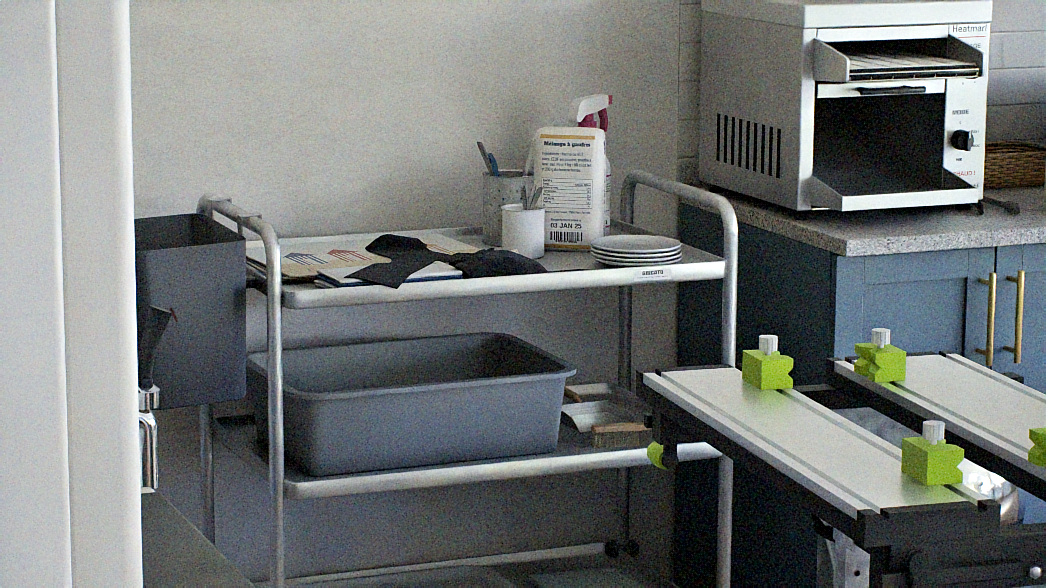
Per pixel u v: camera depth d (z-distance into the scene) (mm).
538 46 4791
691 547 5001
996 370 4557
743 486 4773
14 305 294
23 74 289
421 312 4797
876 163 4722
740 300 4732
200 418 4534
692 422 2899
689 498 4994
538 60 4796
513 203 4586
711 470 4895
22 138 291
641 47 4873
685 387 2987
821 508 2556
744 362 3020
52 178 293
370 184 4711
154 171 4548
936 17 4558
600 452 4343
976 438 2773
